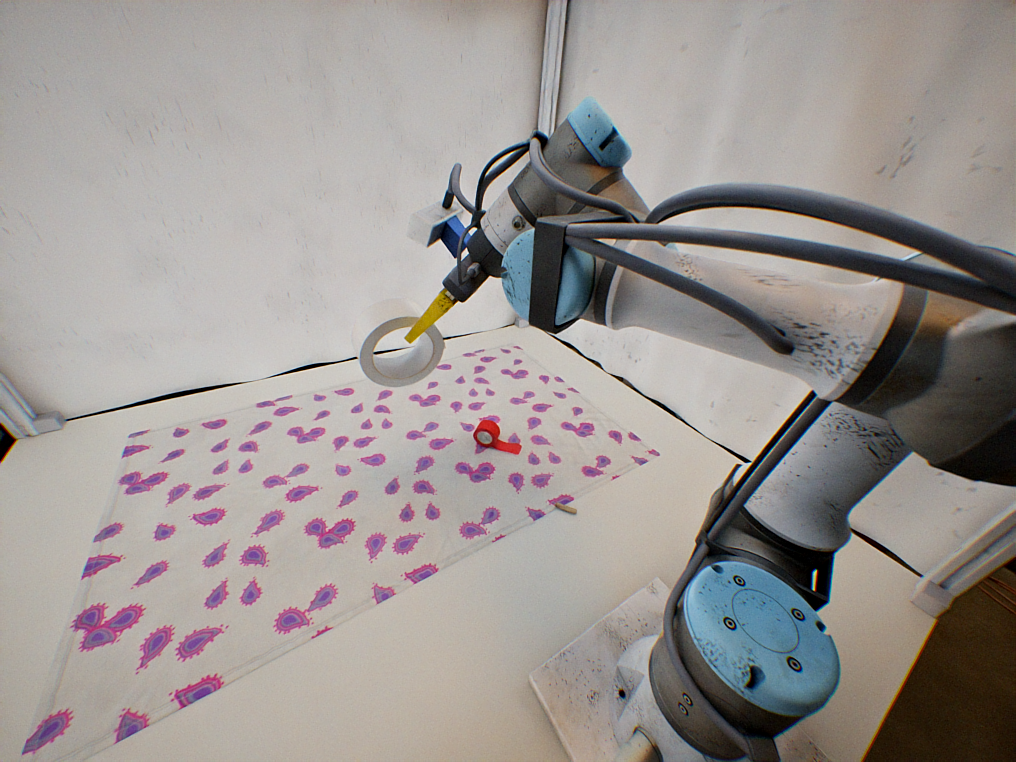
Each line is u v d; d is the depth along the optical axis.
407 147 0.778
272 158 0.680
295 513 0.550
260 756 0.335
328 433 0.700
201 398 0.772
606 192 0.299
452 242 0.386
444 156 0.830
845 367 0.165
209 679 0.379
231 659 0.394
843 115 0.472
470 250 0.377
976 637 1.198
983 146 0.390
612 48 0.724
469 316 1.070
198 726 0.349
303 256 0.780
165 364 0.751
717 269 0.196
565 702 0.368
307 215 0.744
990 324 0.137
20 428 0.647
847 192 0.484
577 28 0.785
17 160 0.532
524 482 0.623
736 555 0.303
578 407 0.812
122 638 0.405
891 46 0.423
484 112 0.825
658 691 0.304
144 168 0.598
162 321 0.712
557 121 0.898
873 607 0.476
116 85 0.543
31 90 0.510
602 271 0.216
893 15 0.417
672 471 0.663
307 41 0.625
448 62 0.748
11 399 0.620
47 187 0.559
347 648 0.409
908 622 0.463
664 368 0.808
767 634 0.242
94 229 0.607
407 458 0.656
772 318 0.180
